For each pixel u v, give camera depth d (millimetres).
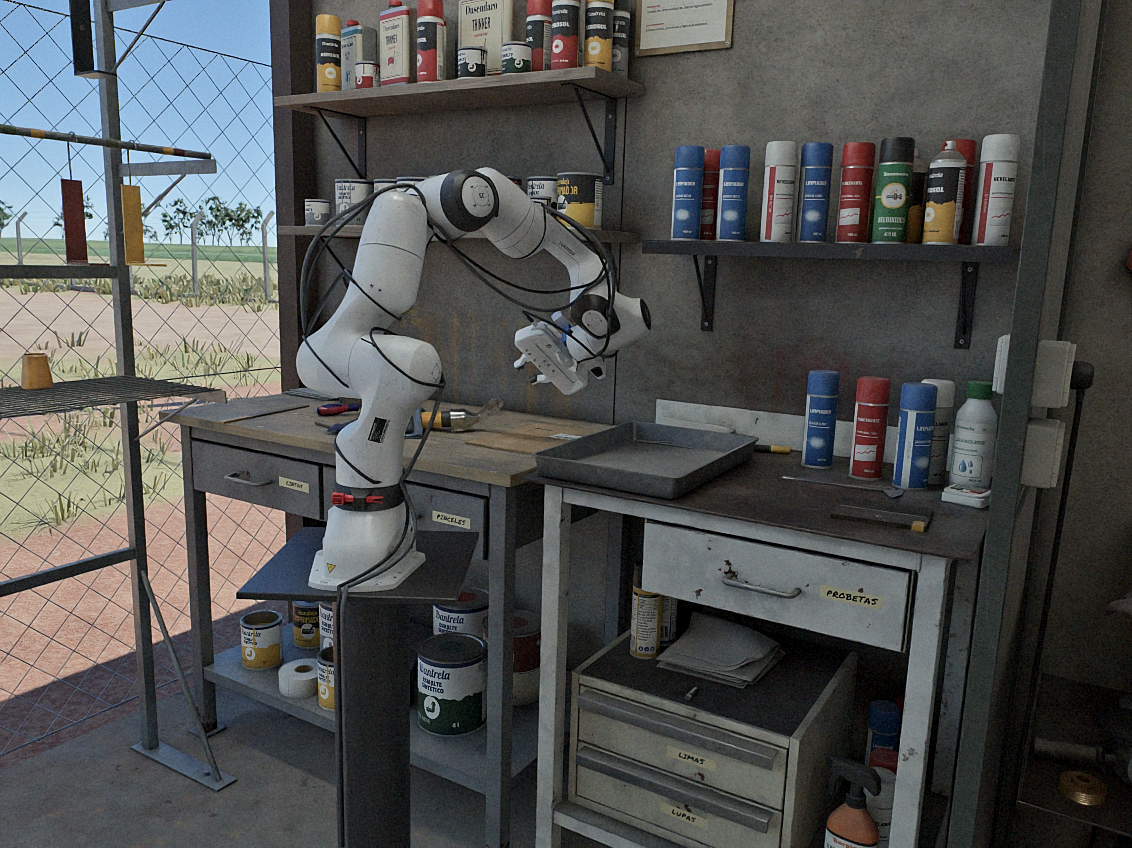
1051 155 999
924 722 1390
